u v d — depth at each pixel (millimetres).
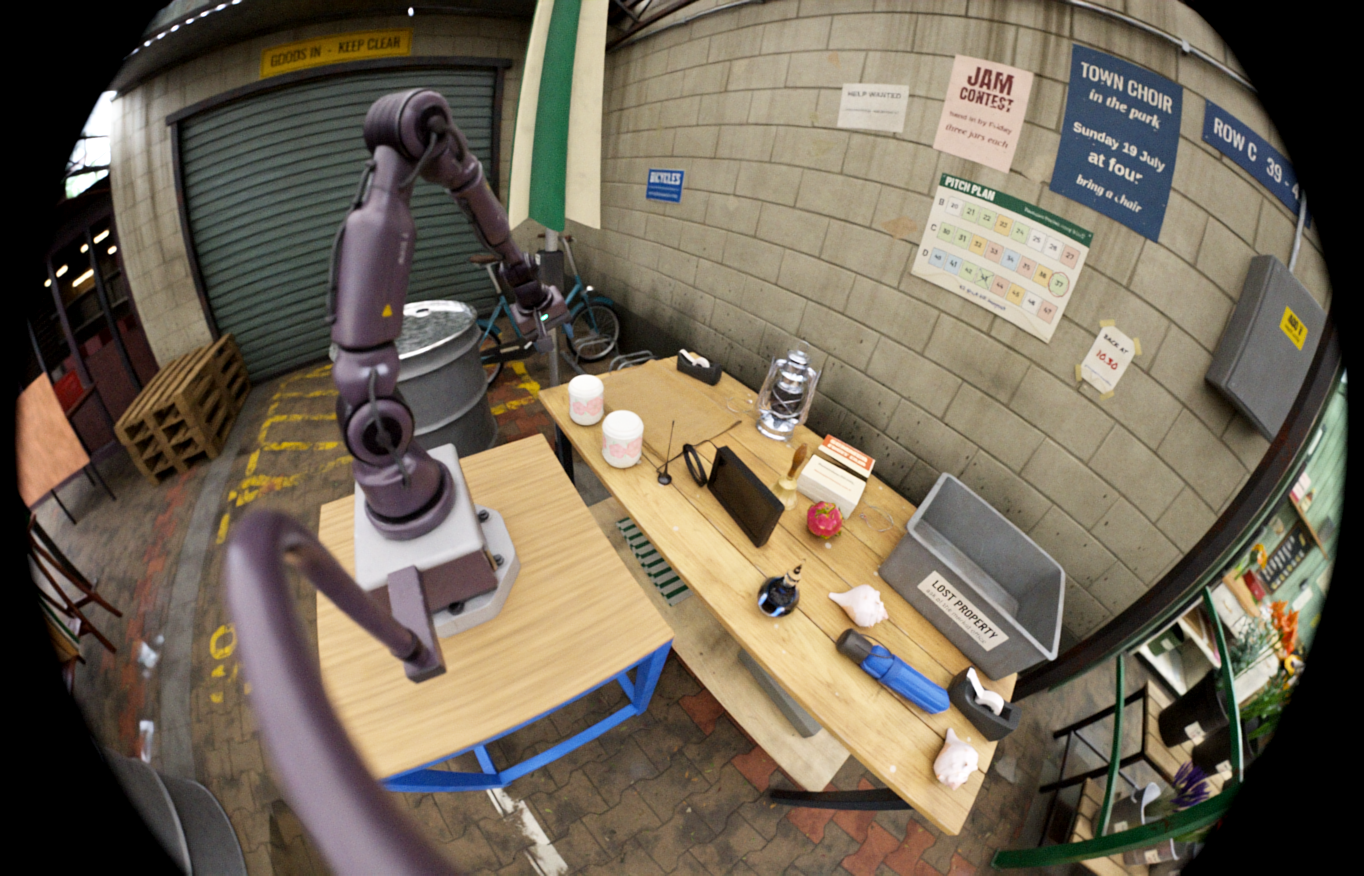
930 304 1127
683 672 1108
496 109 2123
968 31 527
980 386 1059
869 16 742
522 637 434
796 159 1317
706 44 1334
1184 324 374
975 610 452
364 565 298
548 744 828
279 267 1640
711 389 1127
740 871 556
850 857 561
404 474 307
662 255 2253
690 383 1138
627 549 1239
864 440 1546
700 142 1673
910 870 473
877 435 1484
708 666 933
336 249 200
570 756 812
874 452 1519
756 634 519
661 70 1637
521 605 473
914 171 970
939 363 1169
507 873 456
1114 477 679
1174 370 438
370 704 286
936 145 859
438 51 1502
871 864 526
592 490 1665
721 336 2079
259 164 1072
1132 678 786
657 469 797
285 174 1293
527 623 453
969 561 663
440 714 314
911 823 620
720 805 738
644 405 990
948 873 417
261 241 1411
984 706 364
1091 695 820
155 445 752
